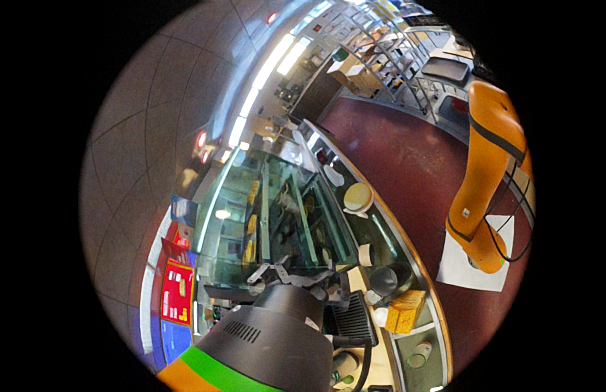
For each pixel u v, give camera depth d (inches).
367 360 2.13
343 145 92.27
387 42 19.89
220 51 27.34
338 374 9.61
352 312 18.66
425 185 40.54
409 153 48.46
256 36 40.43
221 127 111.22
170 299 38.48
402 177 50.44
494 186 3.03
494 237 4.39
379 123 66.37
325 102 122.81
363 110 80.43
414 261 15.96
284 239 30.53
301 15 45.04
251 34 33.81
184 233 25.36
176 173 53.30
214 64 32.32
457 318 13.27
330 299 5.24
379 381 6.62
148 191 29.60
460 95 19.61
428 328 8.74
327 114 127.29
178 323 31.80
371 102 74.30
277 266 7.80
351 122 89.82
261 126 107.18
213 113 72.25
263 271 7.08
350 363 11.91
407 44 25.59
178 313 36.36
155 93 12.78
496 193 12.85
